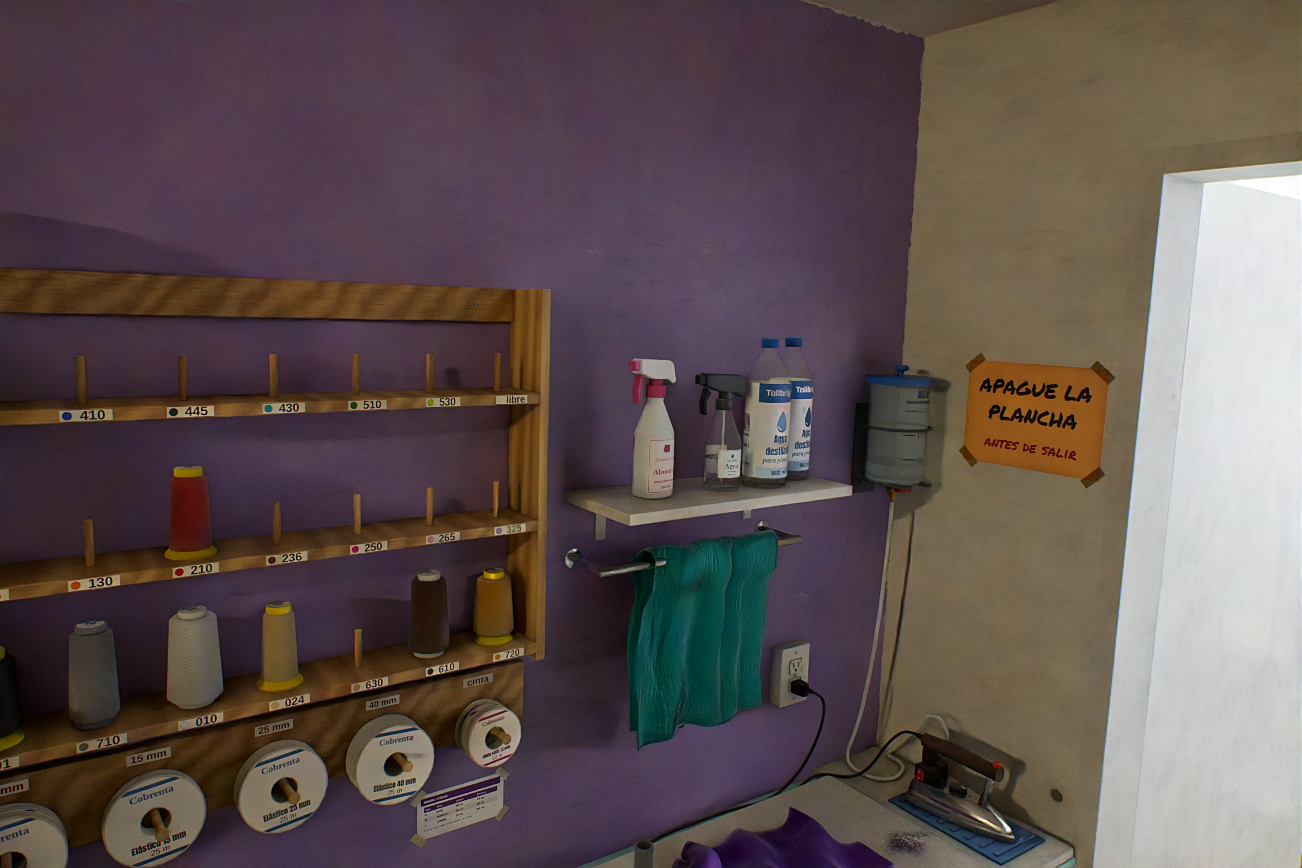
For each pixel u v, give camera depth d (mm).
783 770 1886
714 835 1643
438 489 1362
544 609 1378
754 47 1607
